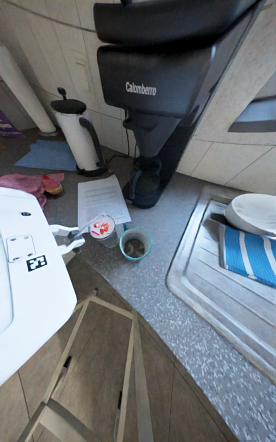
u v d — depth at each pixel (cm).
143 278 27.1
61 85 58.3
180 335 22.3
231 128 33.3
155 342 82.7
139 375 38.0
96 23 15.3
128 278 27.1
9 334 8.5
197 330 22.7
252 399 20.3
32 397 77.0
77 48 45.0
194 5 11.6
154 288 25.9
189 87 13.6
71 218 37.7
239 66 29.6
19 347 8.4
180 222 36.2
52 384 65.0
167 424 72.0
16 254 10.9
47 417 62.0
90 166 47.0
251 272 27.8
